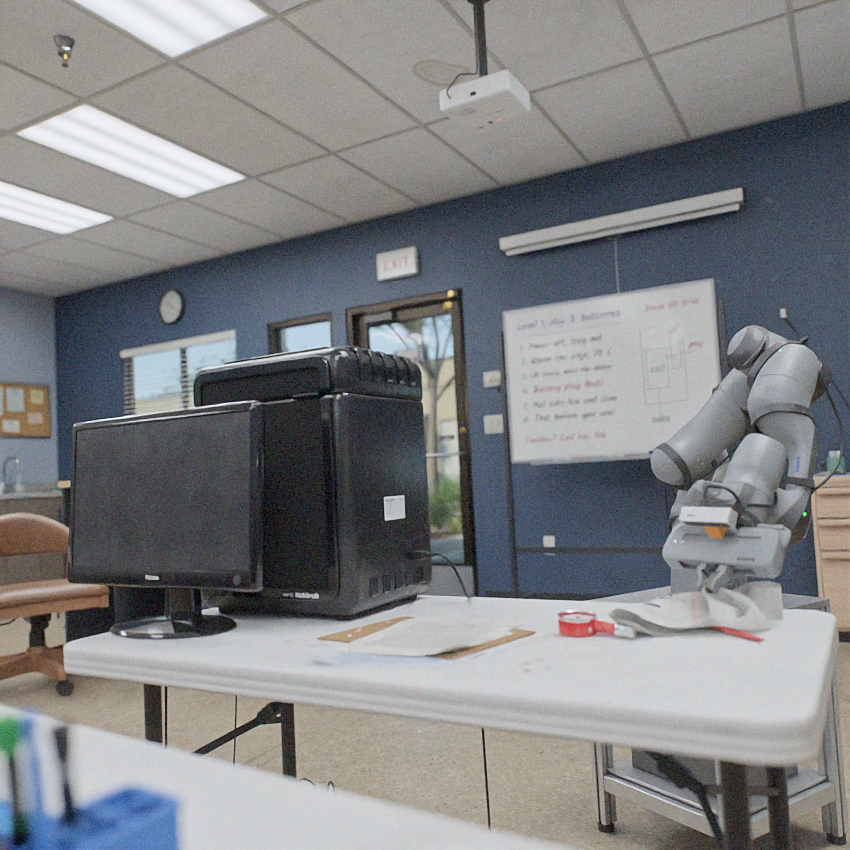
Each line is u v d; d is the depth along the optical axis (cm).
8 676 350.4
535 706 90.0
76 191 492.9
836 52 370.9
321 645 123.8
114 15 312.5
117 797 49.2
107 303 712.9
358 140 440.1
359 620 144.1
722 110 426.0
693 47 359.7
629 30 343.0
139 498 146.4
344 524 142.1
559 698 89.0
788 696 84.9
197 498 138.2
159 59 346.7
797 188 432.0
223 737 149.4
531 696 90.6
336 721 286.0
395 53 351.7
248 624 145.9
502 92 293.6
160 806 47.9
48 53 337.5
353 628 134.8
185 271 664.7
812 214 427.9
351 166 475.9
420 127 426.3
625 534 473.6
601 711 86.1
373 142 441.1
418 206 550.7
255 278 625.6
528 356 457.2
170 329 671.7
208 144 435.2
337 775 233.6
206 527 136.4
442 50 351.3
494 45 349.4
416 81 377.6
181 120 405.2
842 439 159.0
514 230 515.4
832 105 424.6
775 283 436.2
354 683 103.0
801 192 430.9
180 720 297.3
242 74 362.9
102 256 631.1
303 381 146.9
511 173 500.4
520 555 506.9
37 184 478.6
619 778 185.7
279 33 331.4
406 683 99.3
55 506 669.1
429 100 397.4
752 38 354.7
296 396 146.7
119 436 151.1
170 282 673.3
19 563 636.8
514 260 514.8
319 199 528.9
